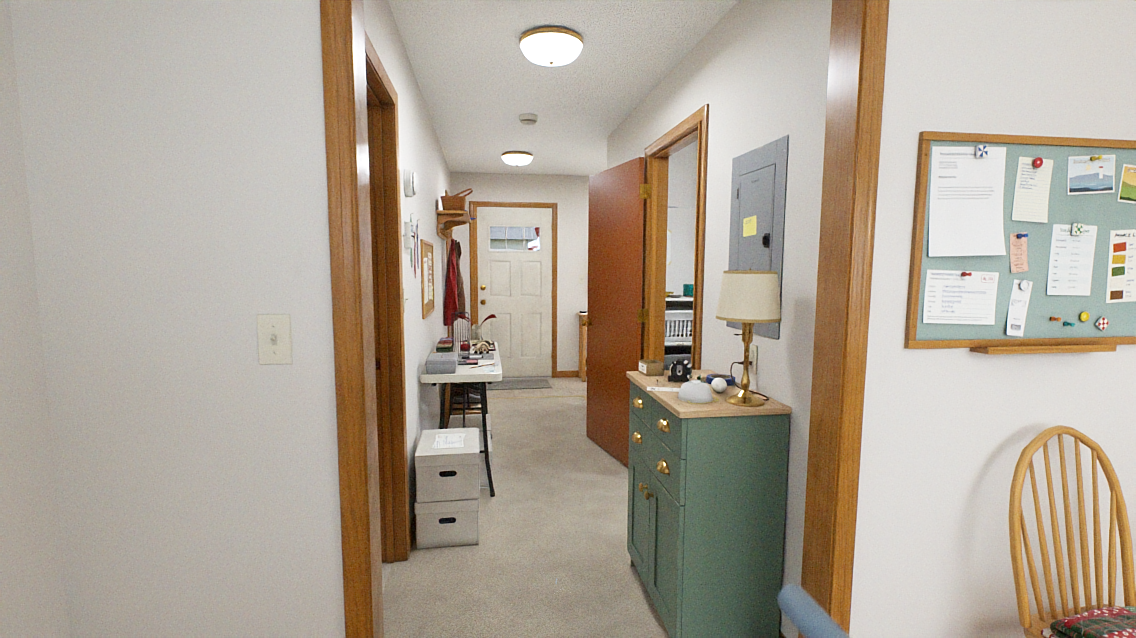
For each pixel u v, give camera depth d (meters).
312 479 1.218
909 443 1.435
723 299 1.756
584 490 3.212
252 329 1.167
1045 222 1.416
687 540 1.758
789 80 1.773
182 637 1.213
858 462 1.401
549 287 6.324
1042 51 1.373
